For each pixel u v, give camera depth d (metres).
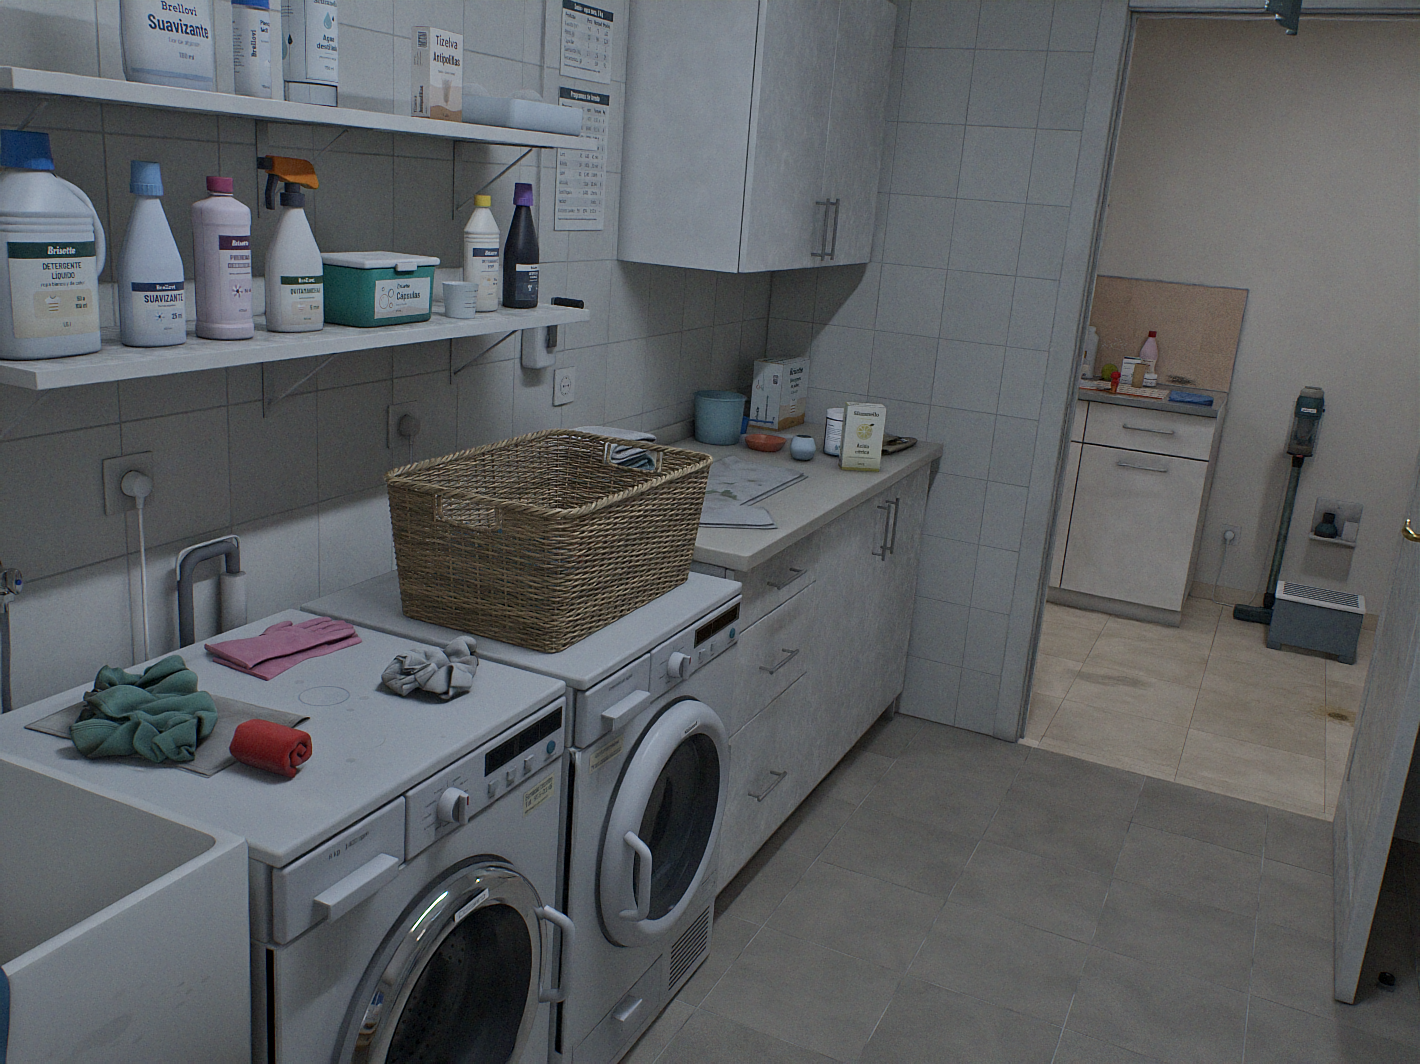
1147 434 4.916
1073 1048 2.504
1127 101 5.202
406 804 1.605
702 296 3.486
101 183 1.732
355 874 1.520
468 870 1.734
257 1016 1.474
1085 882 3.116
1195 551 5.181
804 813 3.344
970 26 3.497
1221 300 5.196
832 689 3.250
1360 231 4.947
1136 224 5.286
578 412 2.992
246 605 2.062
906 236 3.697
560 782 1.971
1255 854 3.322
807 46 2.976
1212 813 3.528
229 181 1.705
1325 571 5.260
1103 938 2.885
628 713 2.033
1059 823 3.400
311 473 2.205
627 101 2.922
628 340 3.151
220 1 1.856
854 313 3.815
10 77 1.334
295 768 1.563
